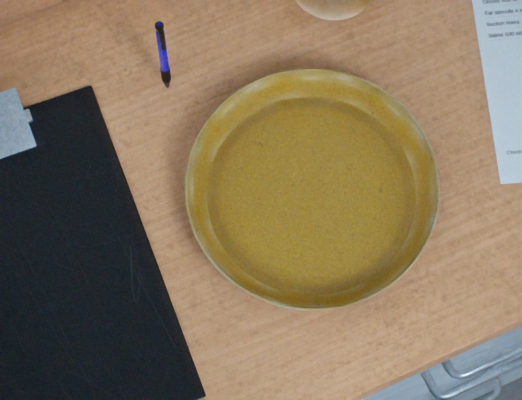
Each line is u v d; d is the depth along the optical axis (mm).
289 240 1317
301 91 1358
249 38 1385
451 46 1386
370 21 1393
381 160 1342
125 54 1379
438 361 1309
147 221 1328
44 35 1383
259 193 1330
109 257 1313
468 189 1342
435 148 1354
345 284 1306
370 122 1354
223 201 1328
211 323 1299
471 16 1396
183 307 1303
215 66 1376
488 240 1327
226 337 1295
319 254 1314
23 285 1304
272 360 1289
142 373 1281
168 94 1367
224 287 1310
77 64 1375
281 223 1322
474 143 1356
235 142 1346
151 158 1347
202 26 1389
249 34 1387
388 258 1314
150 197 1335
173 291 1308
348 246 1316
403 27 1391
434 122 1362
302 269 1309
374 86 1339
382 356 1292
